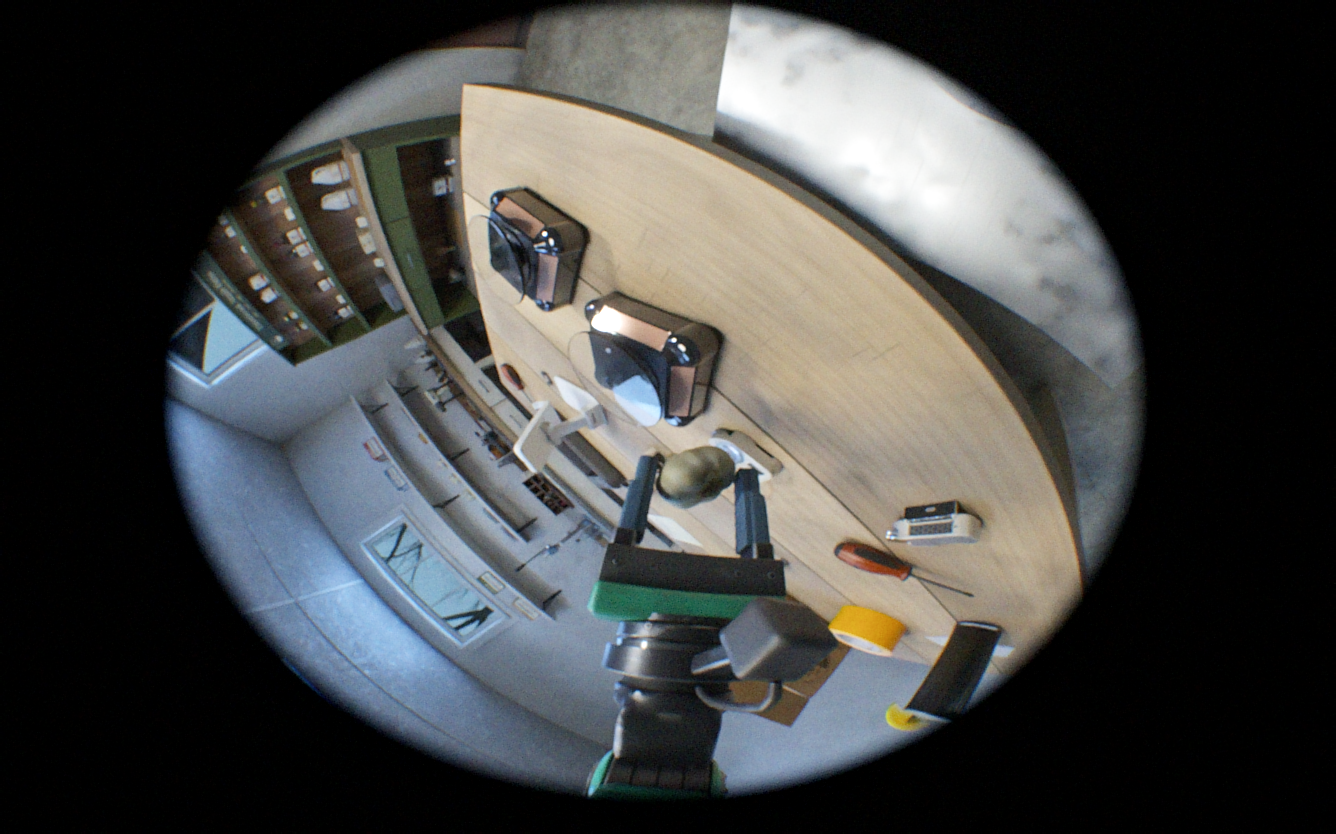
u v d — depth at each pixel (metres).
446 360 1.807
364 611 1.160
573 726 1.305
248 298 0.784
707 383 0.227
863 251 0.107
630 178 0.151
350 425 1.948
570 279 0.248
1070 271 0.100
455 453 2.082
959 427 0.121
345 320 1.460
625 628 0.093
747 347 0.190
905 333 0.117
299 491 1.505
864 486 0.195
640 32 0.452
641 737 0.052
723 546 0.506
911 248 0.187
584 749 1.080
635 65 0.589
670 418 0.248
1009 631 0.140
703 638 0.082
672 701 0.063
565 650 1.685
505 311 0.431
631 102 0.735
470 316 2.154
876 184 0.168
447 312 1.725
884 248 0.117
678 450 0.355
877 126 0.130
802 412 0.194
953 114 0.085
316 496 1.596
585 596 1.953
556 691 1.470
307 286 1.064
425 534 1.804
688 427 0.305
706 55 0.470
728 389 0.228
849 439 0.180
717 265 0.162
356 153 0.519
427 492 1.933
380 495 1.816
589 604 0.096
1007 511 0.117
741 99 0.169
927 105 0.092
